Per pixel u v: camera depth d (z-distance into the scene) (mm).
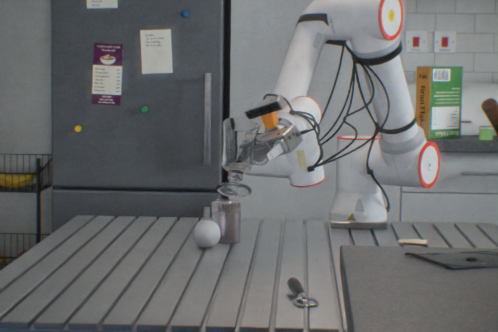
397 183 3080
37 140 4917
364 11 2822
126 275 2427
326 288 2319
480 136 4210
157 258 2630
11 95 4908
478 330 1308
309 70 2874
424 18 4777
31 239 4953
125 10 4231
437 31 4770
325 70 4247
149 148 4266
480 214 4257
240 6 4246
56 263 2554
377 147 3092
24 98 4906
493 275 1636
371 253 1802
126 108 4259
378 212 3130
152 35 4231
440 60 4787
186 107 4246
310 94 4257
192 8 4216
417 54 4790
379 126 3022
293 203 4292
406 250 1834
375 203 3131
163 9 4223
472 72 4784
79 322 2003
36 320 2014
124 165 4276
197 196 4270
